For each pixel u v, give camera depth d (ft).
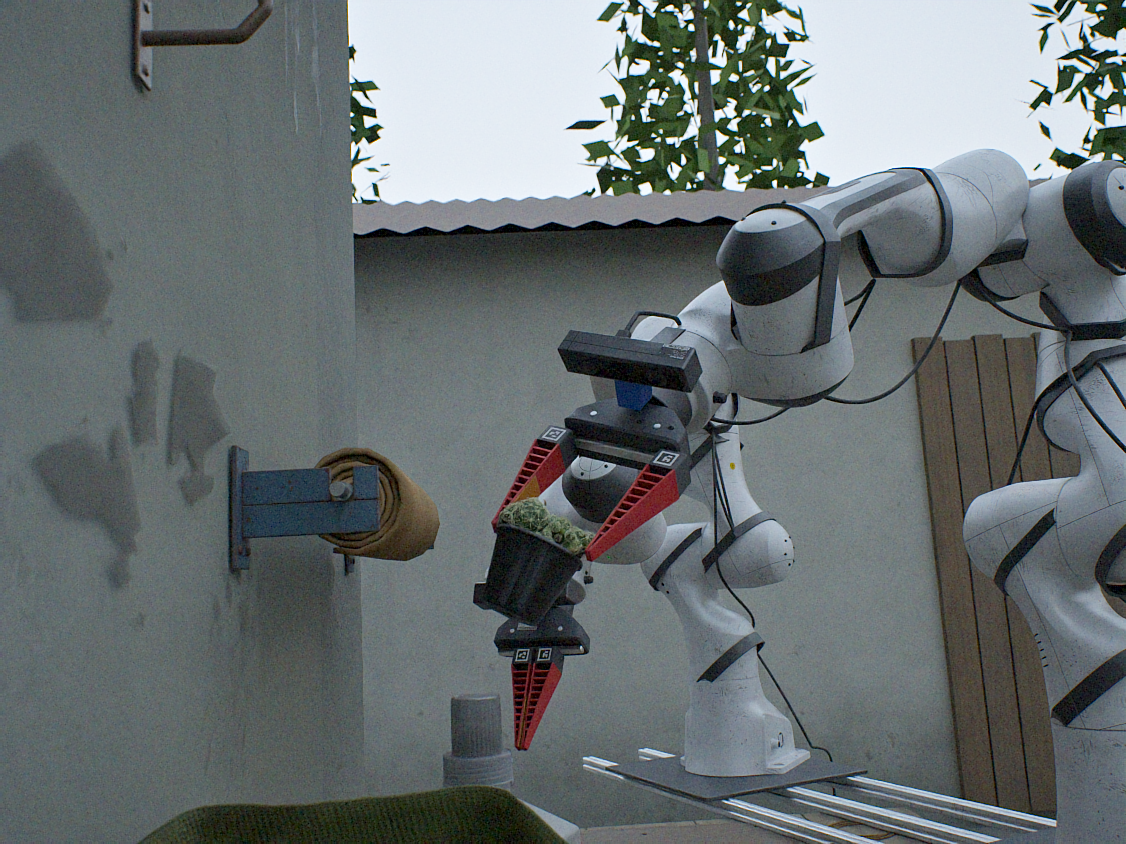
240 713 2.652
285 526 2.668
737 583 5.125
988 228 3.252
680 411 2.862
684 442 2.717
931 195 3.116
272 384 3.173
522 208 19.594
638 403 2.787
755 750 4.956
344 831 1.826
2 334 1.498
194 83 2.505
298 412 3.540
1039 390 3.546
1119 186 3.284
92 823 1.730
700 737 5.054
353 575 4.551
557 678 3.893
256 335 3.001
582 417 2.858
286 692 3.173
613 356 2.718
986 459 14.537
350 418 4.669
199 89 2.544
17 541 1.514
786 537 5.094
